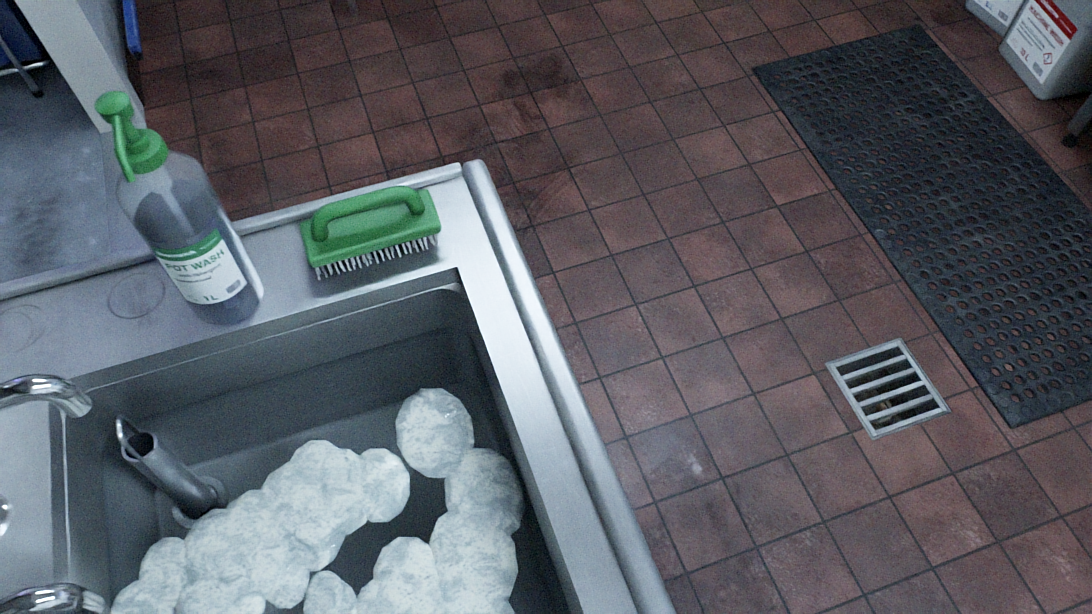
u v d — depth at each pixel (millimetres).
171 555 865
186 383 930
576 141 2228
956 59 2395
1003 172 2158
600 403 1802
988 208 2081
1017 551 1622
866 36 2452
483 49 2431
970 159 2171
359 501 894
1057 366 1845
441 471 916
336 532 881
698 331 1900
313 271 924
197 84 2358
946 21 2487
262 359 943
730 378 1834
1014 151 2185
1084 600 1570
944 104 2282
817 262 2004
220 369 930
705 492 1691
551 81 2356
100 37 2066
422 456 921
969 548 1625
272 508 889
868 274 1984
